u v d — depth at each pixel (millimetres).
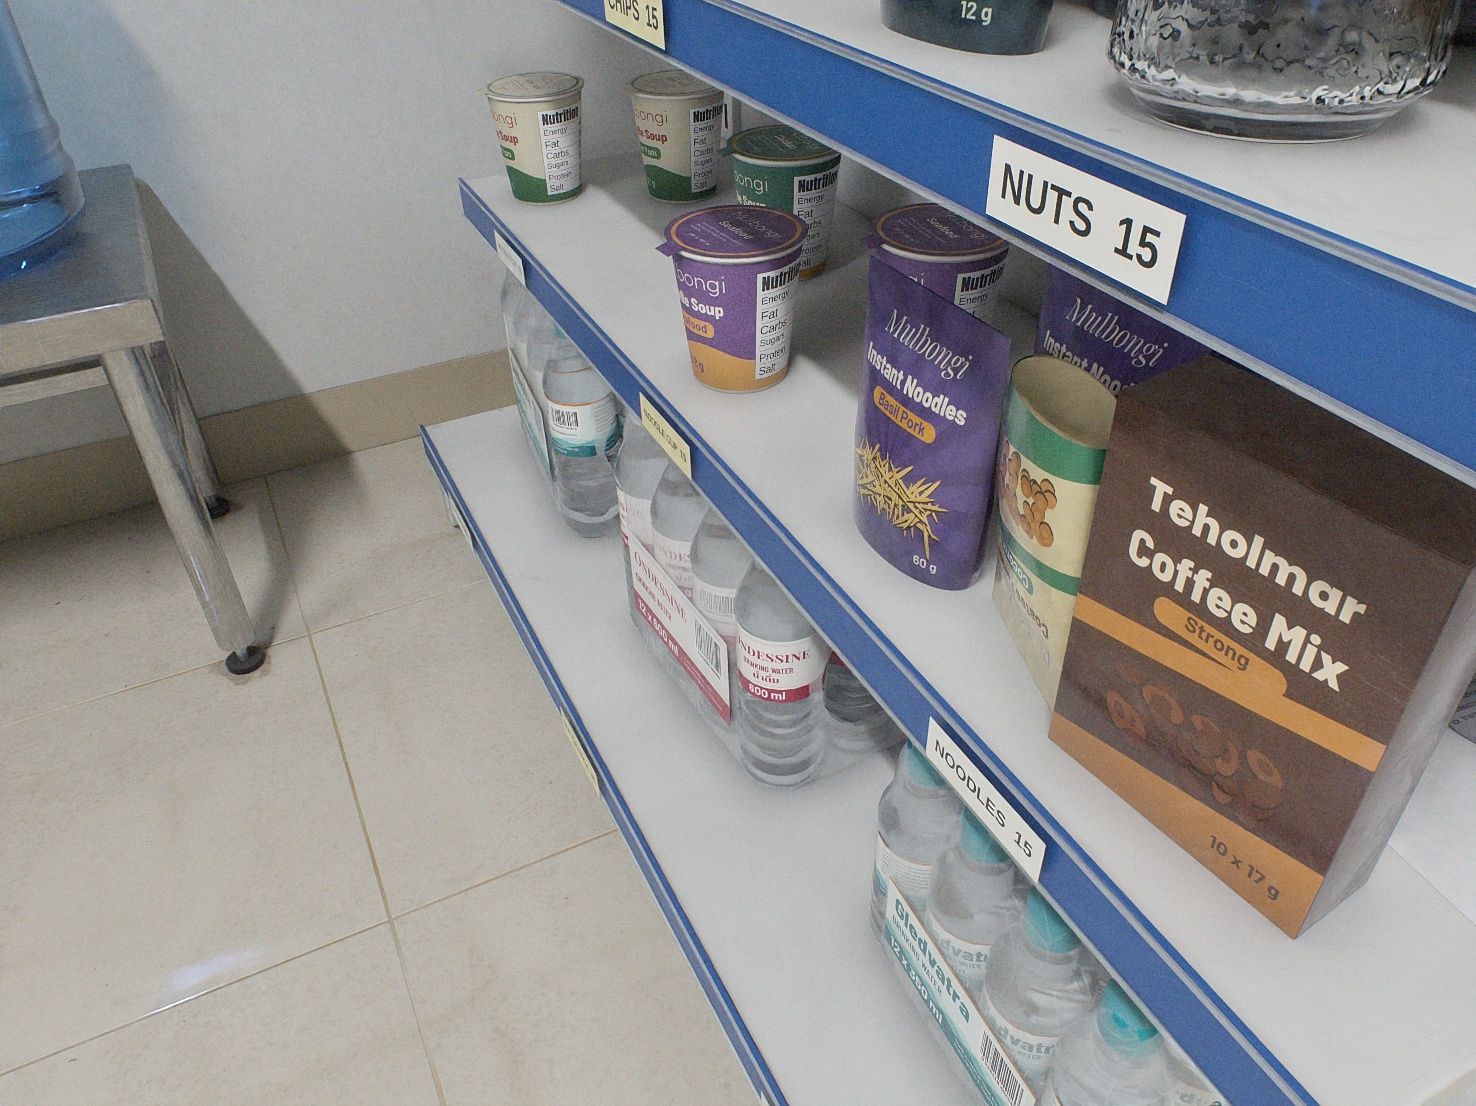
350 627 1208
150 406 964
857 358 808
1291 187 307
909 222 737
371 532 1351
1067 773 488
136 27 1140
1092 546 436
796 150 865
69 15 1109
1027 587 500
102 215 1053
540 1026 833
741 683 780
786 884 763
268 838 980
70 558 1322
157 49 1158
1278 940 420
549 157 1049
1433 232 278
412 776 1034
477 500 1151
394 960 880
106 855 968
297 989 861
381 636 1195
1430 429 258
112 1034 834
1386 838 419
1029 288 860
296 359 1399
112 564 1310
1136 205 314
